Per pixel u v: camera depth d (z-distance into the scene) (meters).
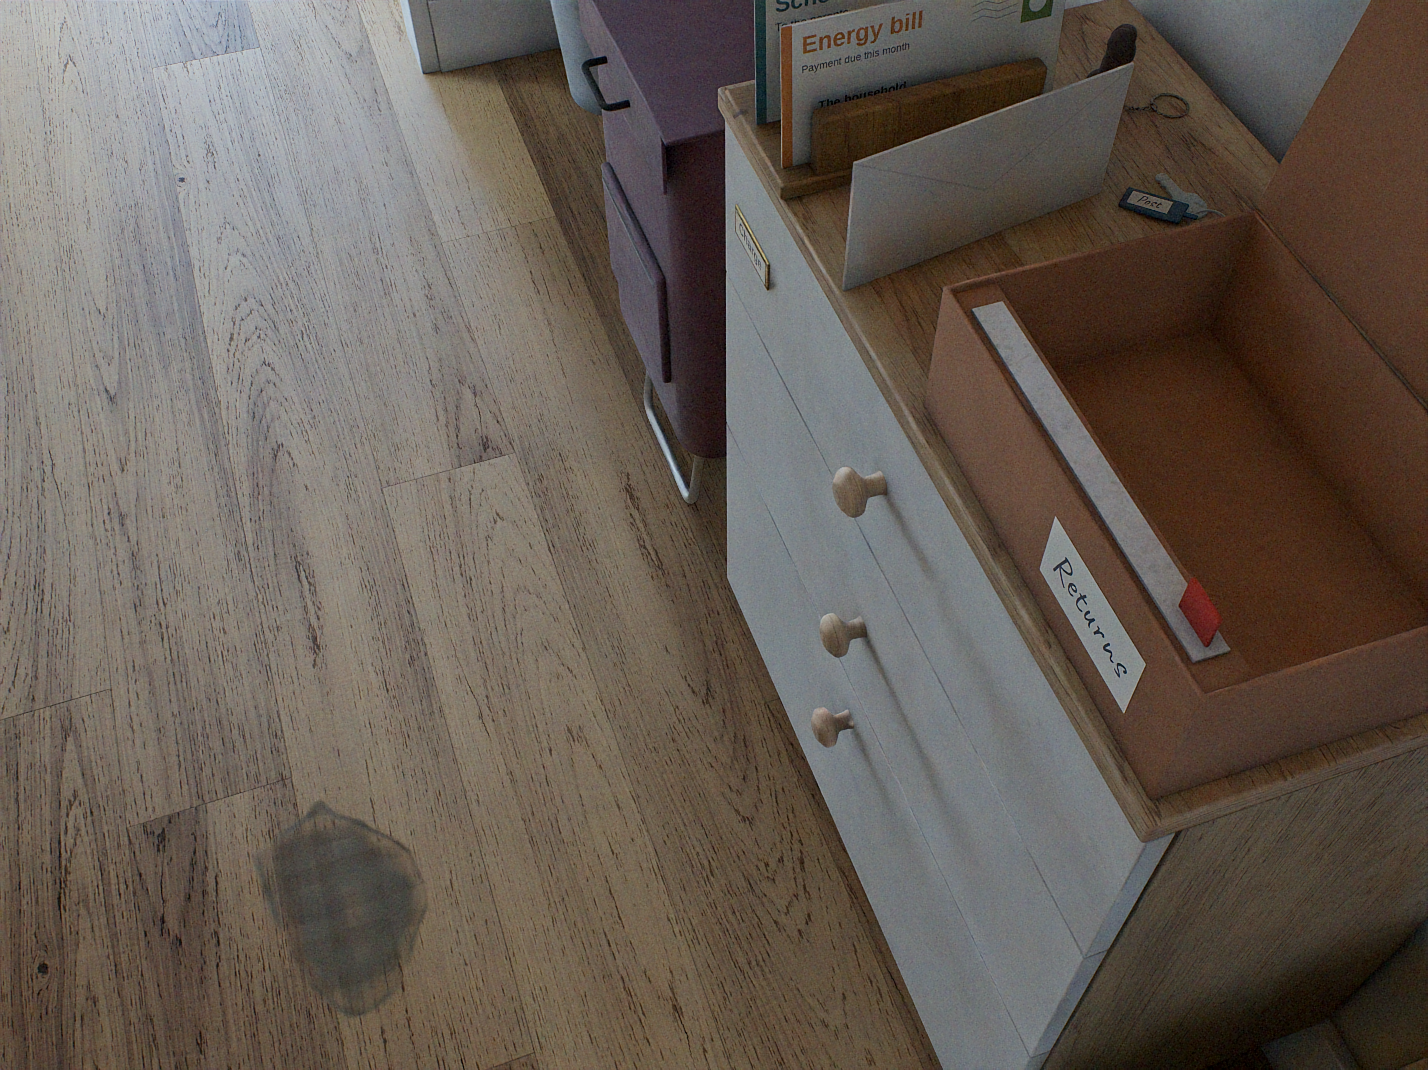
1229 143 1.084
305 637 1.820
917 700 1.090
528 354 2.119
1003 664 0.896
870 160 0.906
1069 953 0.927
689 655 1.800
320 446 2.013
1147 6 1.213
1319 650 0.807
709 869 1.627
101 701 1.765
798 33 0.974
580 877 1.622
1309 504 0.870
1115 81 0.966
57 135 2.431
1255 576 0.838
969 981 1.167
